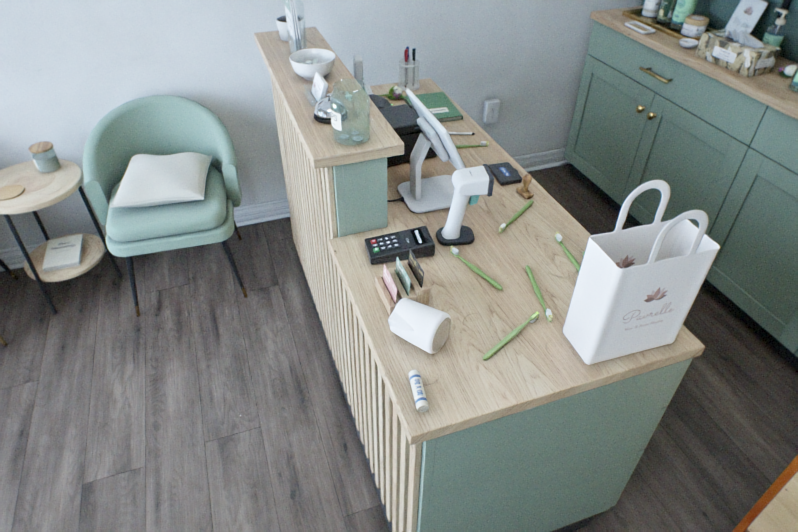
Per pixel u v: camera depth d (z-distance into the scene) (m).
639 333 1.082
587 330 1.073
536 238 1.415
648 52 2.341
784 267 1.963
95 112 2.224
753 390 1.981
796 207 1.876
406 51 2.051
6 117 2.129
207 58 2.240
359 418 1.695
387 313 1.208
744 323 2.234
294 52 1.598
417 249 1.330
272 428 1.856
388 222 1.467
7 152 2.206
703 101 2.131
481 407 1.022
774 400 1.948
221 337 2.168
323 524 1.611
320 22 2.300
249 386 1.988
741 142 2.017
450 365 1.097
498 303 1.233
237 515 1.630
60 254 2.247
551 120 3.012
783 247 1.951
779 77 1.982
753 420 1.885
